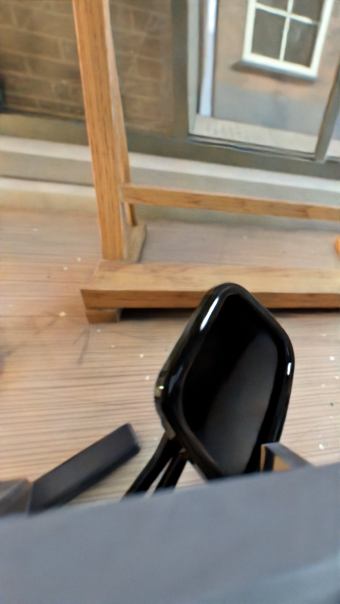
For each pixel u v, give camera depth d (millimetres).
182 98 540
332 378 314
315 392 297
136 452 220
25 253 364
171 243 441
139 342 300
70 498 192
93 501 199
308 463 87
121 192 306
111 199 307
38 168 464
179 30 479
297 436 260
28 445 216
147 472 106
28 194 427
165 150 587
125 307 306
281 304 350
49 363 265
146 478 105
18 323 289
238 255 453
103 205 308
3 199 425
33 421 228
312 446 256
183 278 338
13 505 74
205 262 423
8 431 220
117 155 292
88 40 247
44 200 437
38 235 394
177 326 326
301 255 489
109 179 298
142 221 471
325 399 294
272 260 461
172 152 592
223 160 622
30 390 244
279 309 379
